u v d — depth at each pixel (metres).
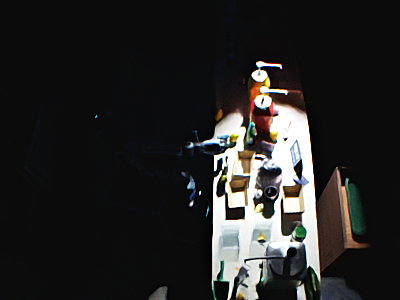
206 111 3.283
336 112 3.162
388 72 3.262
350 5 3.526
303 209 1.785
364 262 1.914
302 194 1.804
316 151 3.058
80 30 3.127
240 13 2.336
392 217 1.772
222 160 1.979
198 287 2.815
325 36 3.470
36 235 2.686
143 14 3.818
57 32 2.743
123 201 2.611
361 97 3.199
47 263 2.954
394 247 1.740
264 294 1.745
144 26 3.765
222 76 2.157
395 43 3.340
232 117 2.054
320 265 2.187
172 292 2.823
